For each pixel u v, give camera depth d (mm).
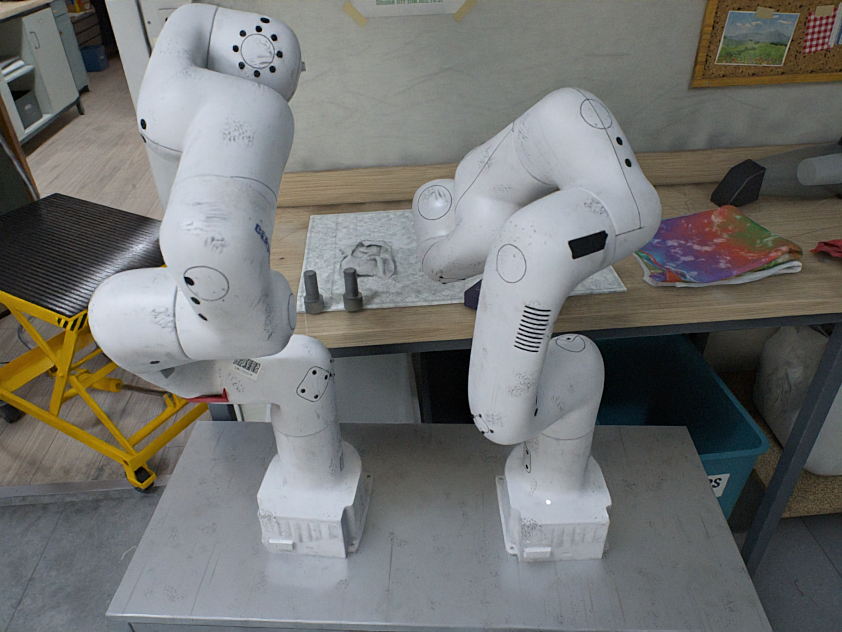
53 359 1668
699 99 1262
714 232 1117
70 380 1682
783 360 1389
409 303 980
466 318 950
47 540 1666
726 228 1123
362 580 771
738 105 1274
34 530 1694
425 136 1264
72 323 1393
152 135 500
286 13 1120
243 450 958
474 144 1281
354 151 1270
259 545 817
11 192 2837
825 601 1455
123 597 761
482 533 822
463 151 1287
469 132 1266
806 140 1327
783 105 1281
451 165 1284
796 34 1194
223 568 790
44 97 4465
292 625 735
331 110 1222
